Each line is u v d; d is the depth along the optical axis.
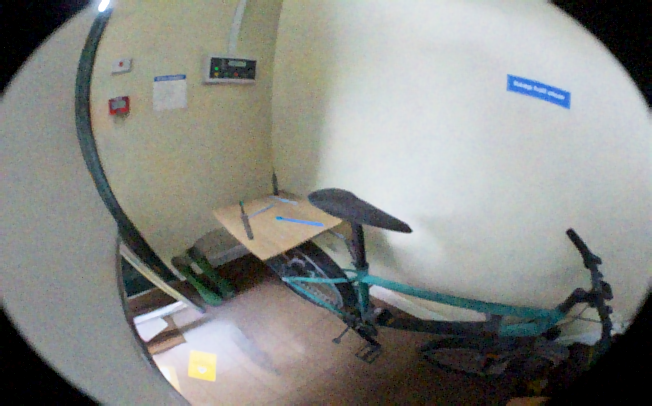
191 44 0.409
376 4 0.261
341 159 0.794
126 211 0.637
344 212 0.402
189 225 0.947
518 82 0.223
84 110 0.272
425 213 0.637
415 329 0.427
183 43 0.380
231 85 0.703
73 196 0.183
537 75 0.164
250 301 0.959
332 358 0.611
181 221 0.899
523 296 0.397
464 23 0.176
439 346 0.376
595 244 0.171
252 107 0.861
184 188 0.837
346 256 1.080
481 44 0.209
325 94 0.676
